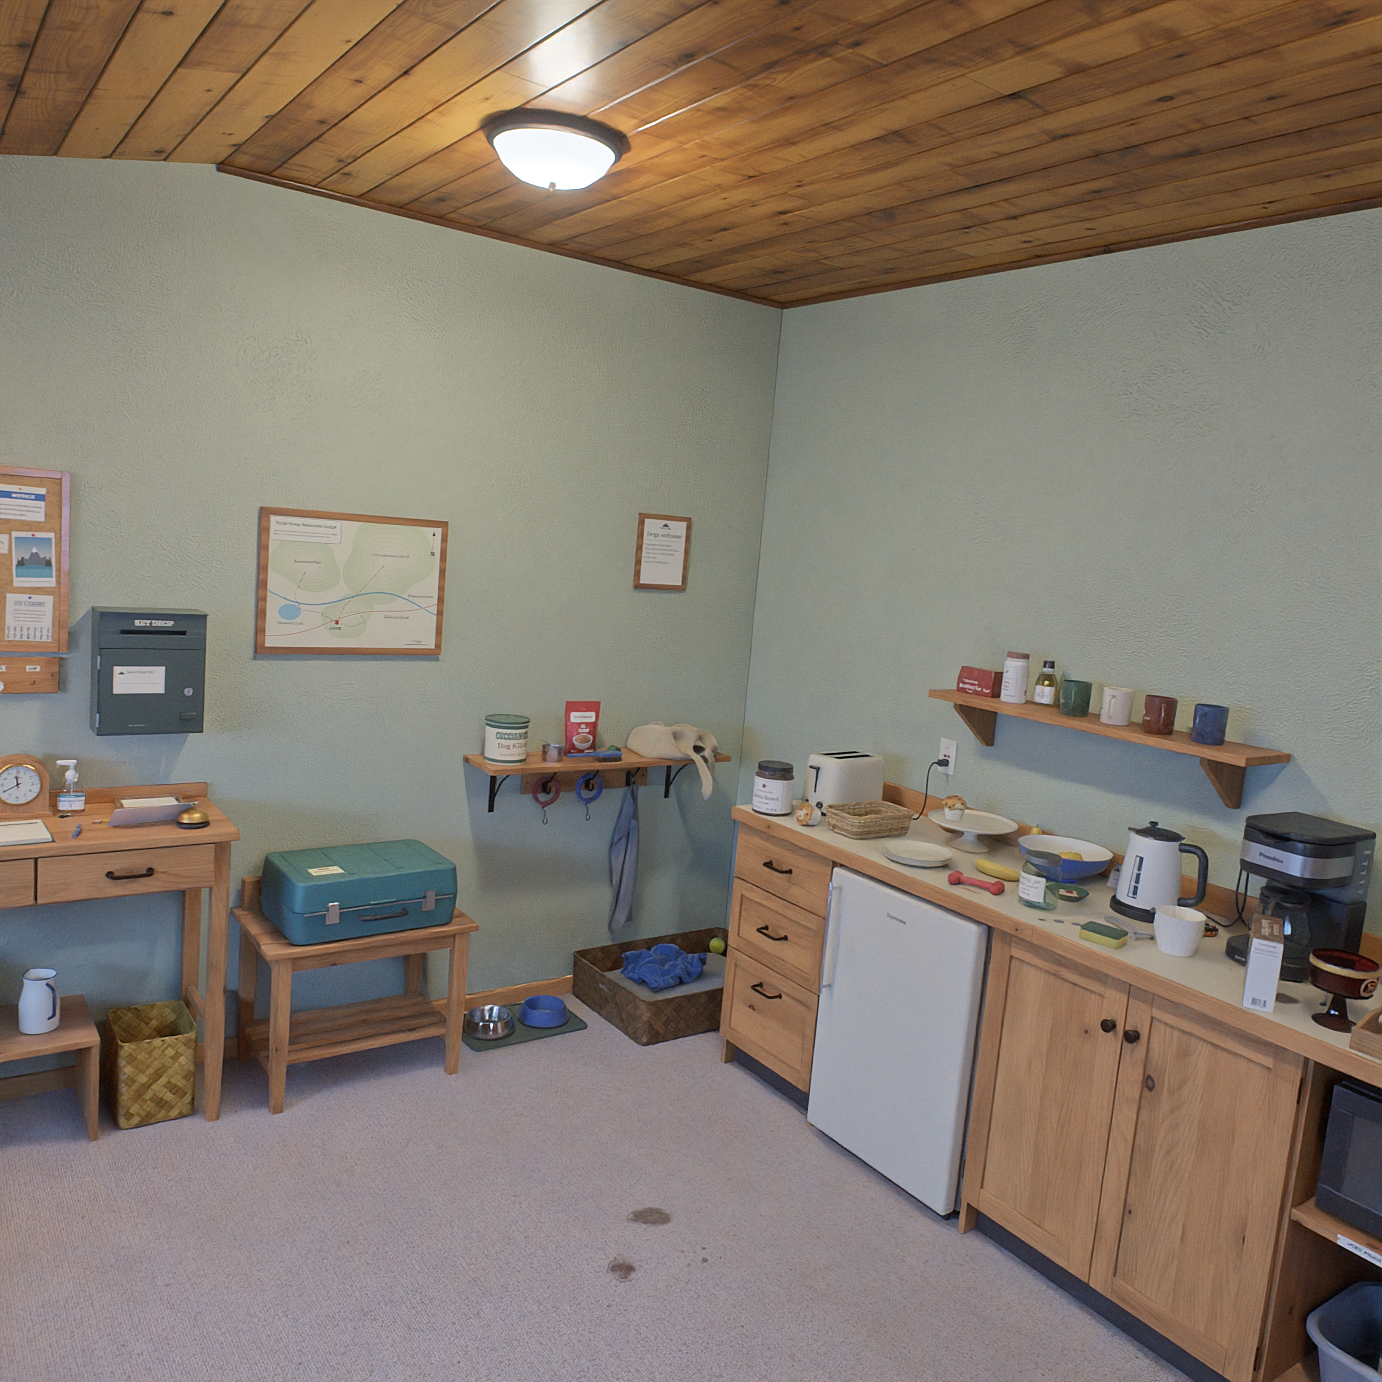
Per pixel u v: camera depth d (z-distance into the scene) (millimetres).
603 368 4010
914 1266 2838
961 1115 2969
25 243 2965
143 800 3271
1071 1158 2705
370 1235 2776
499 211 3437
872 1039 3196
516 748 3816
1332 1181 2261
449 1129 3284
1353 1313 2460
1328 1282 2469
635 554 4202
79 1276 2544
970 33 2006
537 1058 3765
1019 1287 2791
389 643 3691
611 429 4066
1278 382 2859
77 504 3126
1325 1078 2298
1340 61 1991
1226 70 2064
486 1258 2727
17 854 2803
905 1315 2653
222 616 3393
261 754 3523
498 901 4094
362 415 3542
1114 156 2540
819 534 4259
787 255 3666
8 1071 3244
